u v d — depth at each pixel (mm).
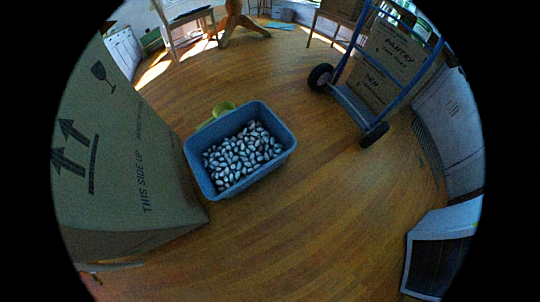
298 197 512
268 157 486
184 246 432
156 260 390
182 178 431
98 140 93
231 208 493
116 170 135
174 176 376
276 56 821
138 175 201
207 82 711
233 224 474
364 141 496
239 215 486
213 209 489
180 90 697
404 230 447
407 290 221
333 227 475
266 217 487
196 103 652
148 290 307
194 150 440
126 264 247
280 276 413
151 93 715
